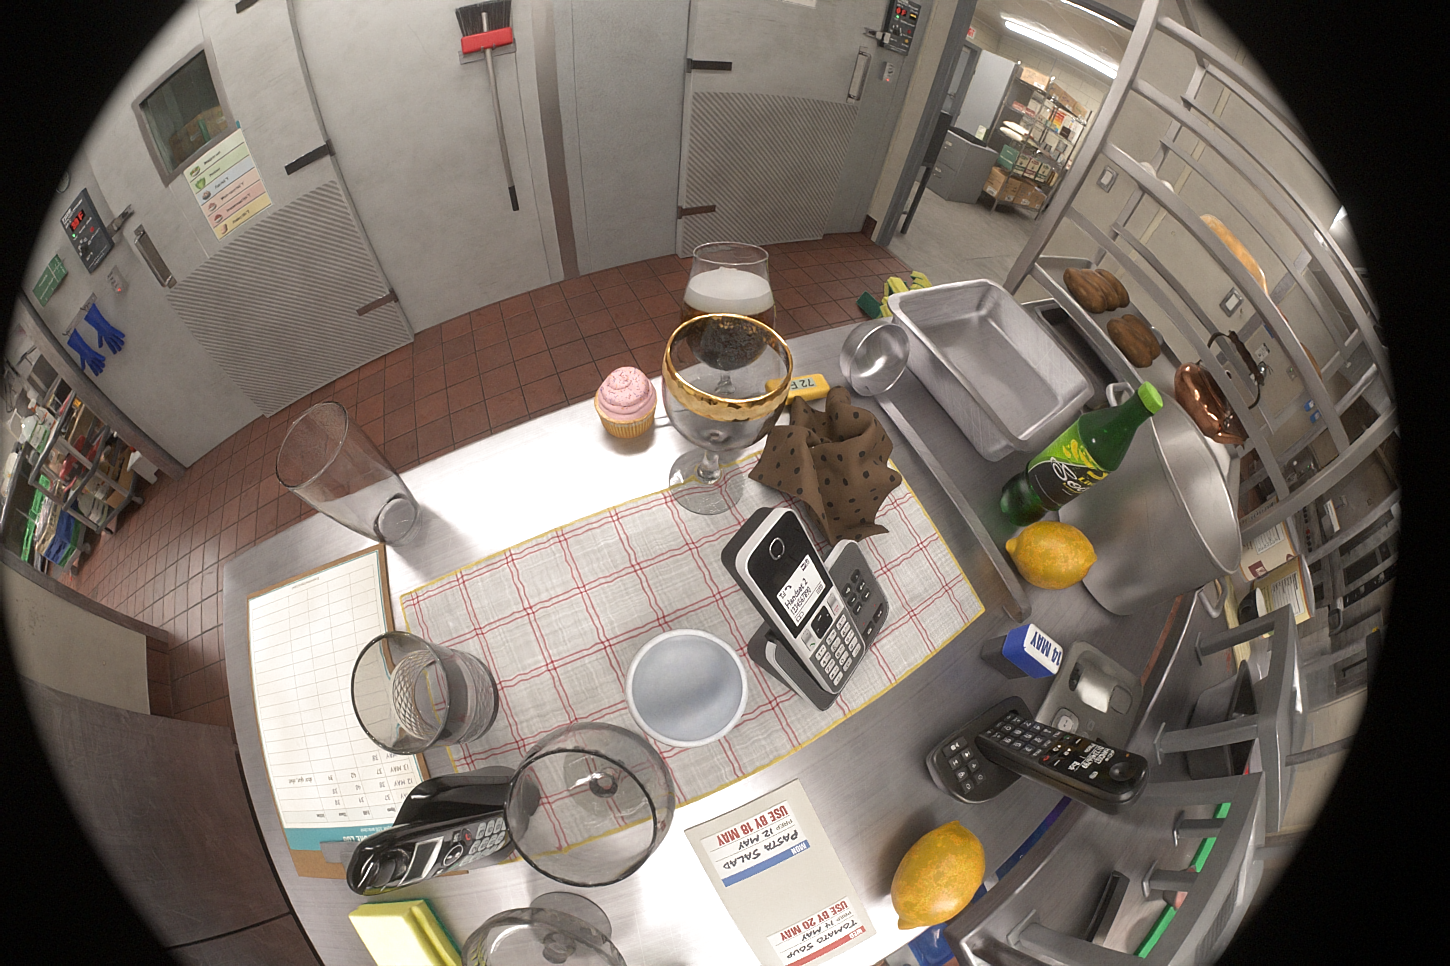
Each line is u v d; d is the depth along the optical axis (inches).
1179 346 35.56
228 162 19.75
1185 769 8.91
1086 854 8.14
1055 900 7.28
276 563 12.31
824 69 49.42
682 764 11.02
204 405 44.47
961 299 20.99
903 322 17.59
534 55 35.86
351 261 46.08
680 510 15.01
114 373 22.42
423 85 31.93
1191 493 12.21
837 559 11.44
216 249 27.49
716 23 38.00
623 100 48.27
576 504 14.89
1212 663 11.85
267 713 9.22
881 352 18.39
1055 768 7.17
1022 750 8.67
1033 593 14.23
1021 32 79.08
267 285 38.54
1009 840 9.27
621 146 55.85
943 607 13.81
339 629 11.50
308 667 10.56
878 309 74.52
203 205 20.98
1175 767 9.18
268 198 28.76
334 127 29.03
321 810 8.05
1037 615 13.76
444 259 58.50
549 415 16.64
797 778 10.93
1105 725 9.59
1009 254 108.62
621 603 13.30
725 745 11.37
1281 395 61.75
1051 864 8.32
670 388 9.85
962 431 17.83
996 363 20.78
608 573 13.74
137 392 29.27
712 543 14.51
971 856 7.46
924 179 82.74
